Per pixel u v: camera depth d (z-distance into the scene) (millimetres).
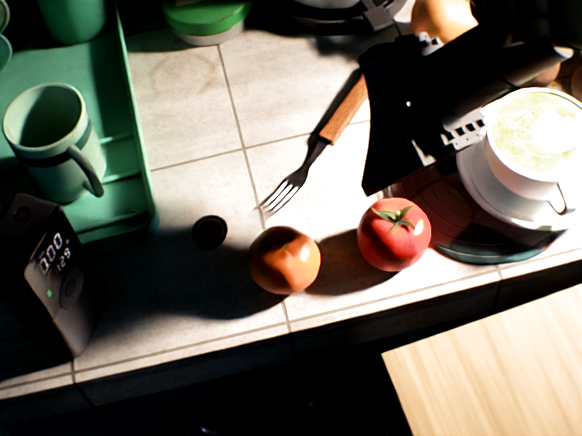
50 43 966
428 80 655
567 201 735
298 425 1020
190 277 801
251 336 765
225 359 782
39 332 736
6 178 870
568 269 792
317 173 850
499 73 622
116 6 959
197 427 878
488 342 726
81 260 715
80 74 936
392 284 780
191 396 870
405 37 672
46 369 763
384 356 727
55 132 851
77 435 896
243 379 862
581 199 799
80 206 843
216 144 879
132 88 898
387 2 946
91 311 759
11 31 984
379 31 943
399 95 658
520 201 804
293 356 811
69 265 697
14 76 944
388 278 784
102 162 840
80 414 849
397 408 731
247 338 764
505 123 781
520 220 792
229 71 929
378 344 865
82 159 764
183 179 859
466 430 687
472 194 790
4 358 772
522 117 783
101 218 834
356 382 942
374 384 960
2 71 950
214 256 811
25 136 822
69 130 852
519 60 608
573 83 840
